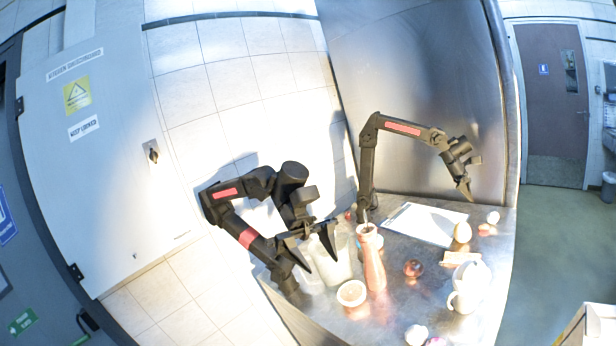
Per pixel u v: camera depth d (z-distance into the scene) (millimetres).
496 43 494
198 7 566
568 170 1617
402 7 648
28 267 227
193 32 585
